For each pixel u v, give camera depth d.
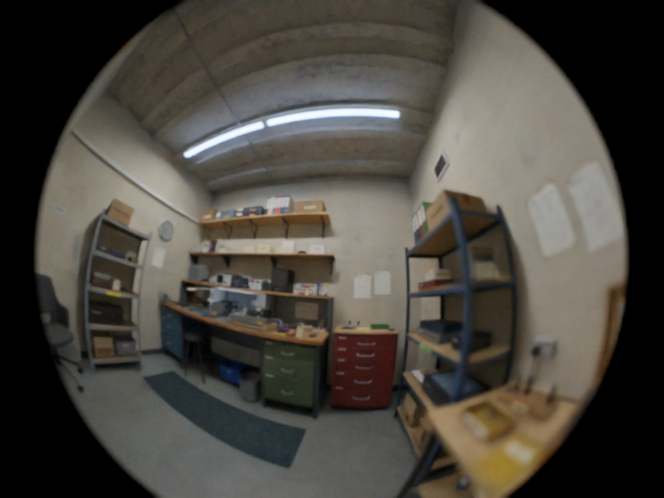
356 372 1.425
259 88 1.039
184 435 0.411
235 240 2.511
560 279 0.236
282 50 0.653
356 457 0.624
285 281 1.954
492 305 0.721
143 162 1.094
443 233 0.989
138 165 1.024
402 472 0.394
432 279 1.120
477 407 0.302
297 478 0.393
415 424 0.790
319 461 0.583
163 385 0.832
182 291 2.108
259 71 0.807
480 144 0.690
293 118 1.383
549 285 0.301
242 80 0.858
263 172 2.343
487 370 0.601
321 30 0.459
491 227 0.739
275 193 2.649
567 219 0.184
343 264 2.210
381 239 2.237
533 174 0.337
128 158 0.809
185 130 1.274
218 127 1.422
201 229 2.627
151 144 1.110
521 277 0.501
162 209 1.674
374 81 0.989
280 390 1.244
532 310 0.390
